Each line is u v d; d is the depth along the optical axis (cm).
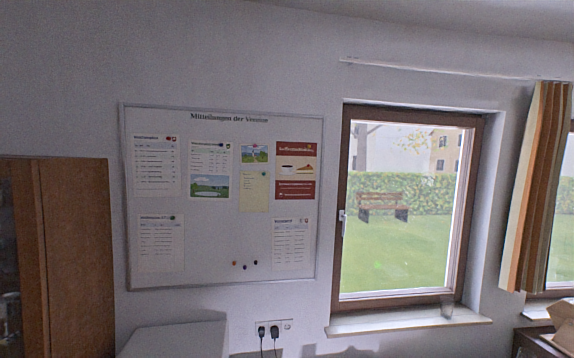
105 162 94.6
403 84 116.0
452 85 120.7
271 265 114.1
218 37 99.0
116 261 102.8
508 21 110.4
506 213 136.4
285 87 106.3
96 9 90.8
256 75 103.5
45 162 68.2
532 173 124.9
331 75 109.3
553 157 122.3
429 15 105.7
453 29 116.4
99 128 95.5
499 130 130.8
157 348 92.4
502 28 115.8
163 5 94.2
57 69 90.9
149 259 103.8
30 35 88.4
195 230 105.9
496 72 124.1
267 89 105.1
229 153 104.4
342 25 107.4
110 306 100.7
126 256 101.6
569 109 121.5
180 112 98.9
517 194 126.3
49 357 72.6
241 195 107.5
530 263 130.4
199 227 106.0
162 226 103.1
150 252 103.5
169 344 94.3
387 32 111.4
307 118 108.6
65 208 75.4
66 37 90.2
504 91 126.3
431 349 138.9
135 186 99.2
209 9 97.2
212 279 109.9
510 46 123.6
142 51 94.8
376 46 111.3
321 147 111.4
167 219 103.1
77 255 81.0
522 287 133.5
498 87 125.4
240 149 105.0
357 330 122.7
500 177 132.7
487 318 138.0
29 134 91.9
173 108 97.8
